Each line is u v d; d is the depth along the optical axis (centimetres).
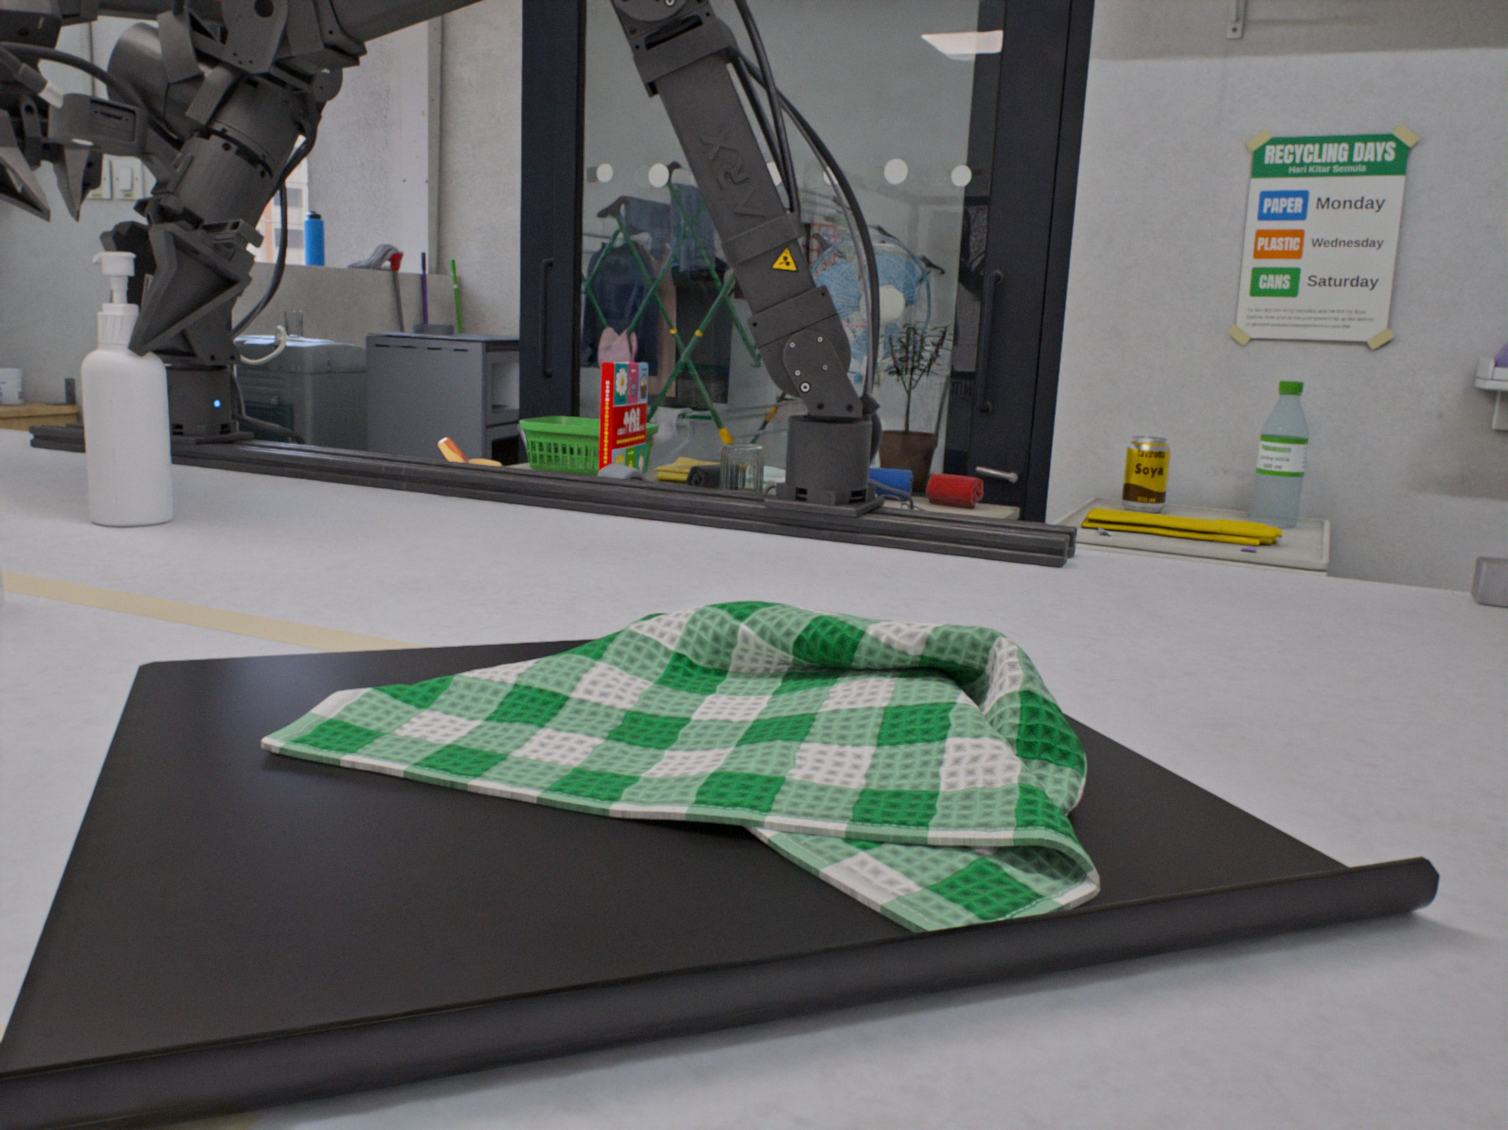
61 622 58.0
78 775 40.2
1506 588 76.0
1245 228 189.5
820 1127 24.5
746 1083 25.8
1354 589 79.8
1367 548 190.2
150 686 48.3
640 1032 26.2
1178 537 170.6
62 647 54.0
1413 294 182.0
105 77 79.9
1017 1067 26.8
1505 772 46.8
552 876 33.9
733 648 49.2
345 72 647.1
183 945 29.5
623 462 198.6
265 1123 23.9
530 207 248.0
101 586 65.1
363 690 46.2
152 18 103.7
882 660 45.8
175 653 53.9
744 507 89.9
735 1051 26.9
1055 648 61.7
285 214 123.6
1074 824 39.2
